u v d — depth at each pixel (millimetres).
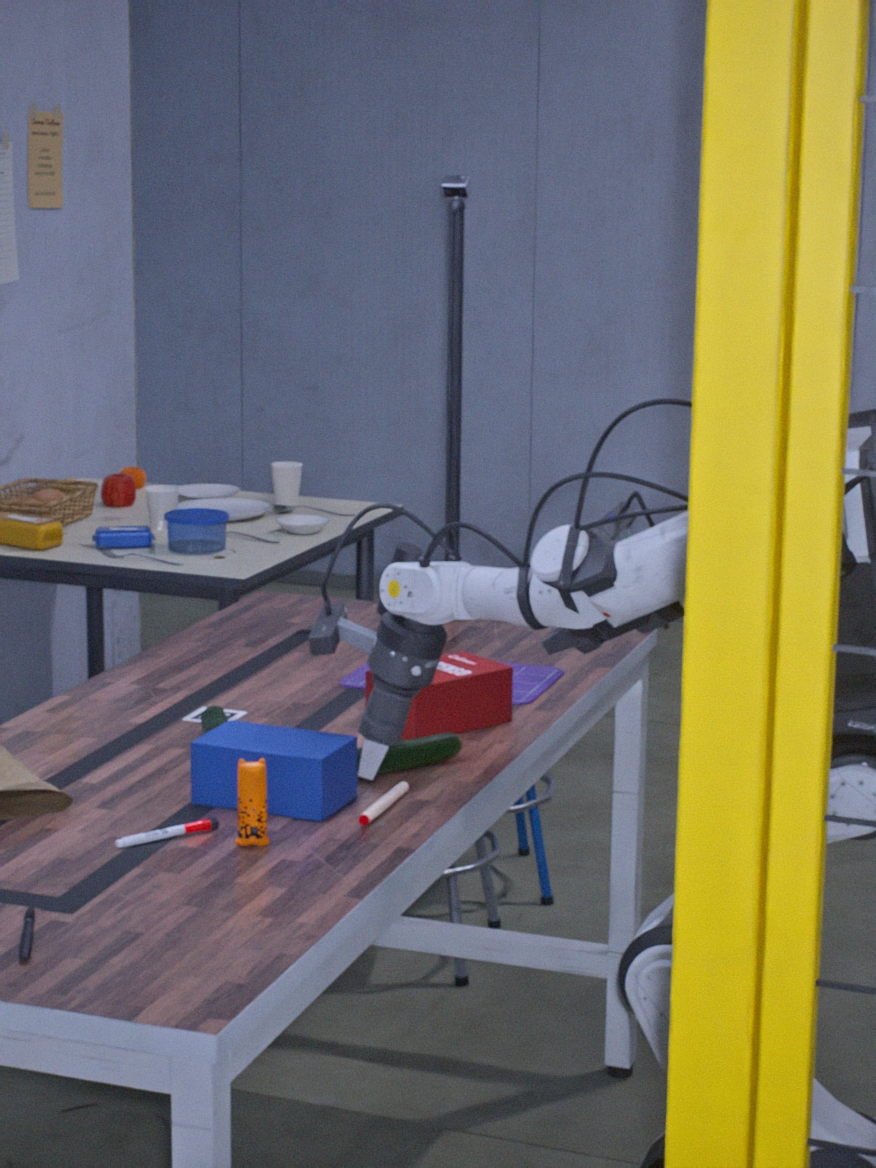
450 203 3735
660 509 2651
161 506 4712
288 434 7526
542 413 7197
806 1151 1357
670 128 6870
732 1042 1347
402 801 2909
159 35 7404
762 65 1226
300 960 2401
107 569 4402
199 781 2877
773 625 1295
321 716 3279
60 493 4814
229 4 7295
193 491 5096
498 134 7065
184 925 2485
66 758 3070
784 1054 1342
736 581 1289
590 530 2983
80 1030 2257
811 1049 1342
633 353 7052
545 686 3440
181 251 7531
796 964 1328
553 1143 3712
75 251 5268
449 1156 3664
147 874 2639
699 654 1306
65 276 5237
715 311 1262
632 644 3707
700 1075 1358
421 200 7198
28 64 5009
